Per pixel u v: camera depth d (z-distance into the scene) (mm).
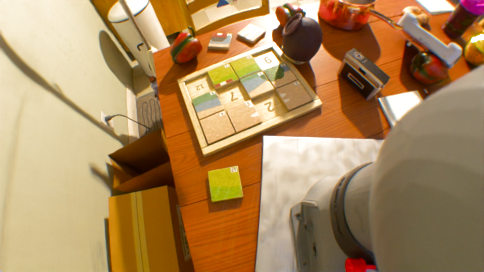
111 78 1237
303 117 417
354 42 480
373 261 173
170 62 573
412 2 513
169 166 854
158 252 597
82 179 700
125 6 694
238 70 488
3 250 326
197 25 1805
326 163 357
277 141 397
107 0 1235
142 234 632
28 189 456
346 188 210
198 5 736
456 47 285
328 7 485
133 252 609
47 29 704
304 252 292
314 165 361
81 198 657
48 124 609
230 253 331
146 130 1378
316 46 407
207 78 510
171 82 537
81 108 833
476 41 325
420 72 357
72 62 846
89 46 1047
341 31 506
